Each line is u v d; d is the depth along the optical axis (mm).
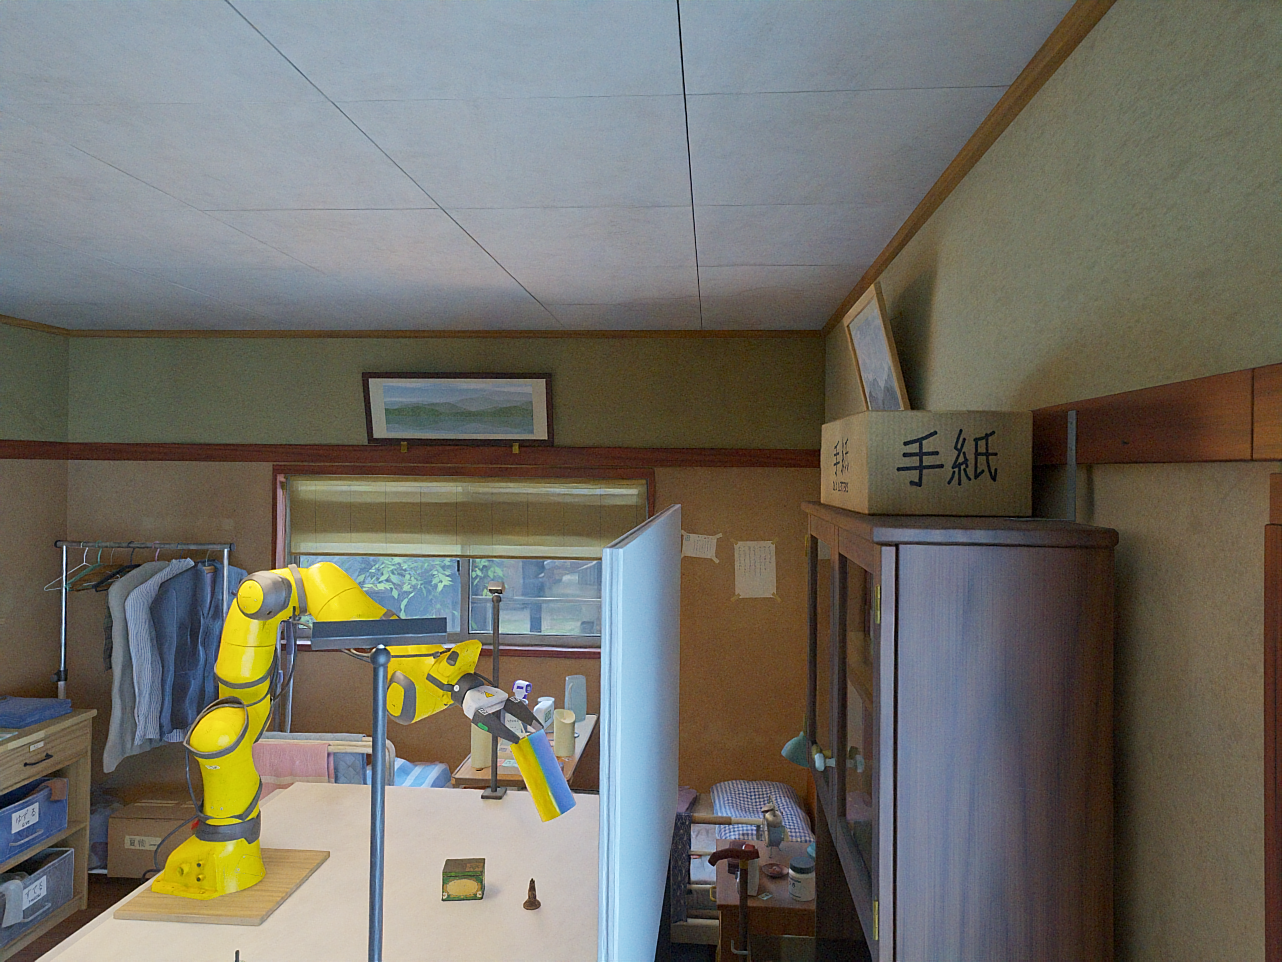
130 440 4081
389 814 2326
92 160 1801
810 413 3839
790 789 3561
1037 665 1010
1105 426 1051
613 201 2020
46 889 3334
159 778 4065
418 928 1758
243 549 4038
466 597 4019
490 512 3962
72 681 4099
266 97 1477
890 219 2142
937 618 1019
